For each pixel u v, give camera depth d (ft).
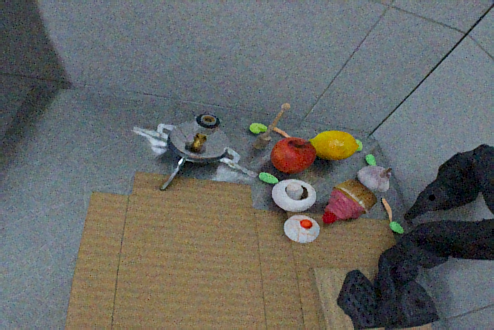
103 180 1.592
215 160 1.754
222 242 1.551
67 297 1.205
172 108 2.046
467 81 1.824
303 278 1.540
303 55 1.976
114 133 1.796
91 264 1.312
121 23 1.737
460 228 1.080
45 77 1.987
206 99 2.225
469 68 1.820
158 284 1.340
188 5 1.680
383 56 1.995
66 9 1.637
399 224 1.888
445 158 1.891
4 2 1.558
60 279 1.241
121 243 1.411
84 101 1.885
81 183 1.547
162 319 1.250
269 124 2.198
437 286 1.739
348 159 2.193
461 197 1.444
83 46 1.834
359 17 1.774
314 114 2.384
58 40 1.785
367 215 1.920
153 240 1.462
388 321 1.298
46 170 1.534
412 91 2.276
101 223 1.442
